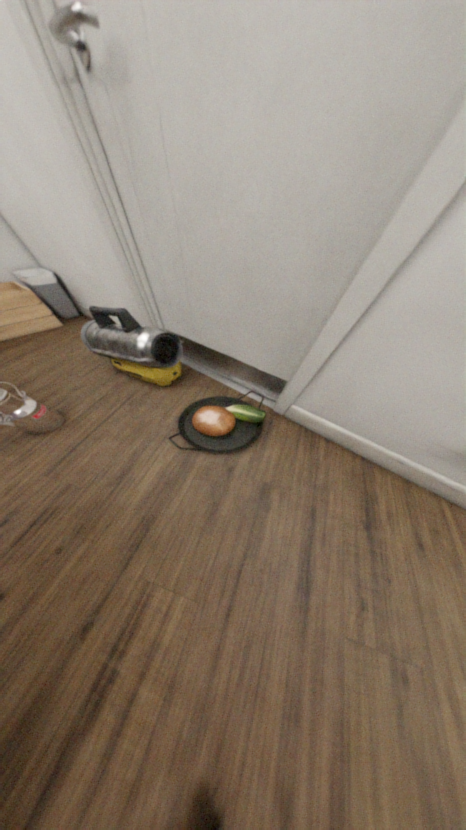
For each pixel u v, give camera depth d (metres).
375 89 0.246
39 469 0.693
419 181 0.245
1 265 1.279
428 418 0.487
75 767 0.332
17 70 0.455
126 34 0.338
